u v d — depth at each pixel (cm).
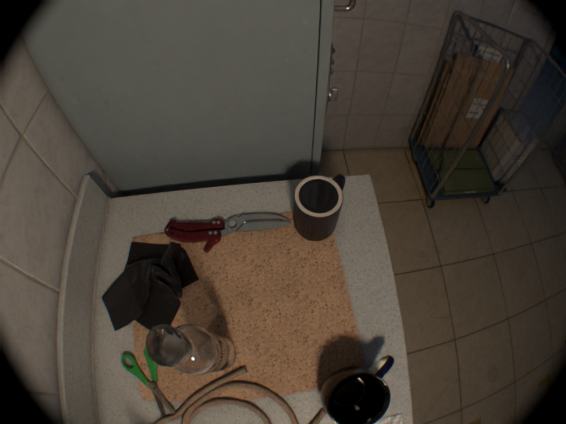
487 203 159.9
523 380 100.4
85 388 35.6
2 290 24.1
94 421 33.5
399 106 149.1
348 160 176.3
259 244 53.8
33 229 34.4
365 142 175.3
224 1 32.0
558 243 141.6
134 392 39.3
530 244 143.6
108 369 41.0
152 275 49.4
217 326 46.3
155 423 35.9
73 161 48.0
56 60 32.0
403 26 104.1
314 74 45.4
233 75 44.0
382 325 46.1
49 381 28.3
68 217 45.7
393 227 153.8
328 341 44.9
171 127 52.3
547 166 177.0
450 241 148.3
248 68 43.2
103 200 57.0
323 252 52.8
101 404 36.9
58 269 40.3
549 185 167.0
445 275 138.7
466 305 129.4
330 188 48.4
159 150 57.5
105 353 42.6
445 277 138.2
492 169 156.5
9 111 26.7
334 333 45.6
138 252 52.9
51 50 29.9
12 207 29.2
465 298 131.4
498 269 137.6
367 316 47.1
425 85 135.0
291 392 40.6
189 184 69.5
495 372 107.5
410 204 160.6
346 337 45.1
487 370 109.1
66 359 33.5
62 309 37.1
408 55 118.5
